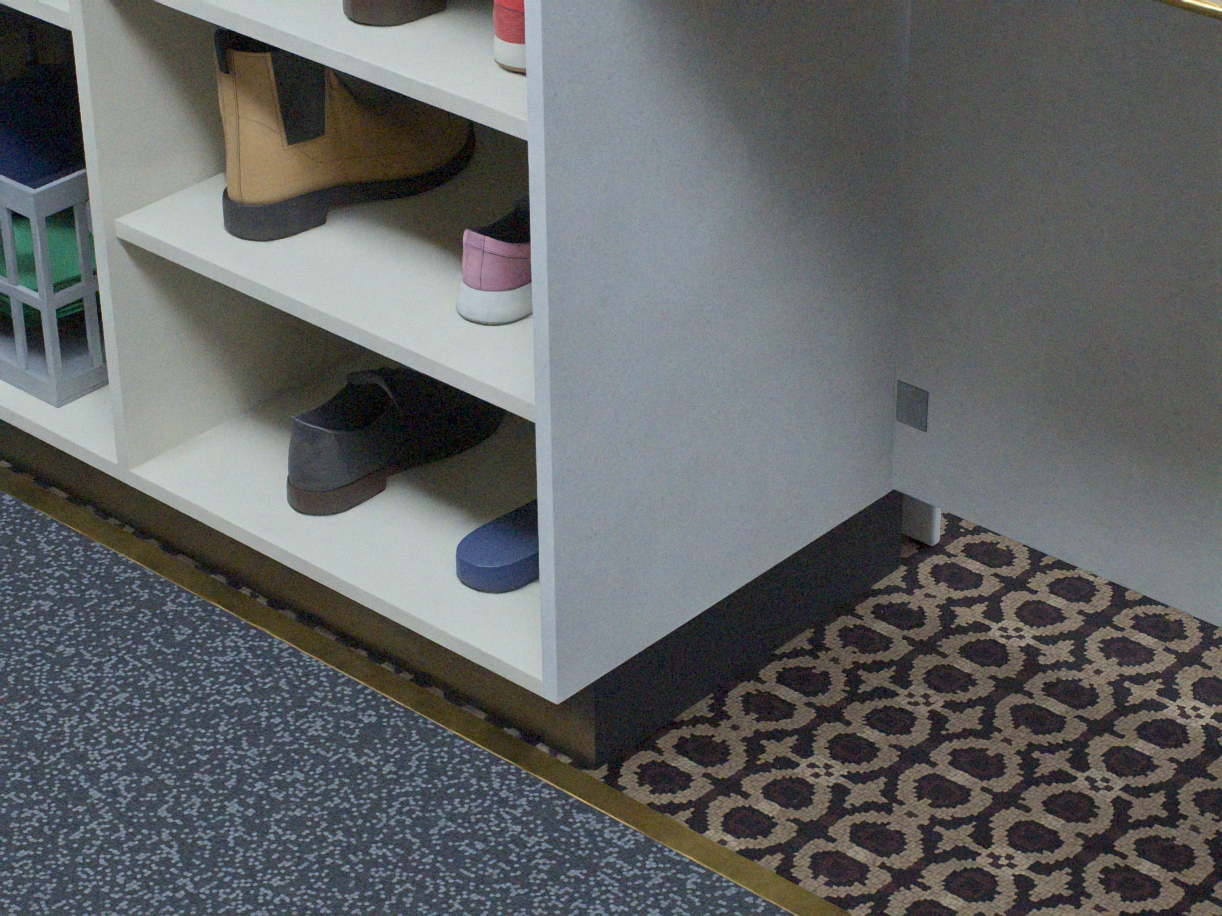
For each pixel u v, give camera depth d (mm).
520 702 2857
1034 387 2850
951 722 2880
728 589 2882
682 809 2771
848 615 3036
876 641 2996
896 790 2791
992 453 2917
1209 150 2615
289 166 2862
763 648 2966
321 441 2943
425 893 2673
